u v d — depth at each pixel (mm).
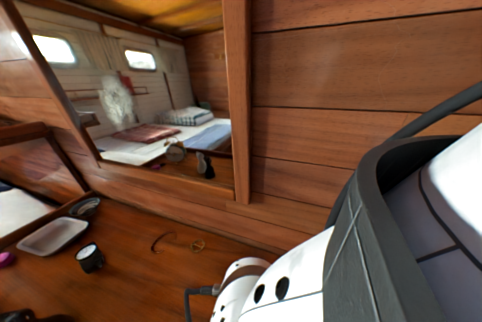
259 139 252
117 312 295
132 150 366
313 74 185
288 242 356
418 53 149
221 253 392
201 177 330
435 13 136
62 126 443
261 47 190
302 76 190
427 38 143
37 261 381
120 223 480
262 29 181
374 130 193
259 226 363
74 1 231
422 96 163
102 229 461
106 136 374
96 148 418
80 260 331
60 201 765
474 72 144
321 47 171
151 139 324
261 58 195
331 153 224
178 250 401
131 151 370
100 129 368
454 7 130
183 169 337
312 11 160
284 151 248
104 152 414
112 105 313
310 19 163
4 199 654
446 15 133
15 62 370
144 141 335
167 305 303
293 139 233
